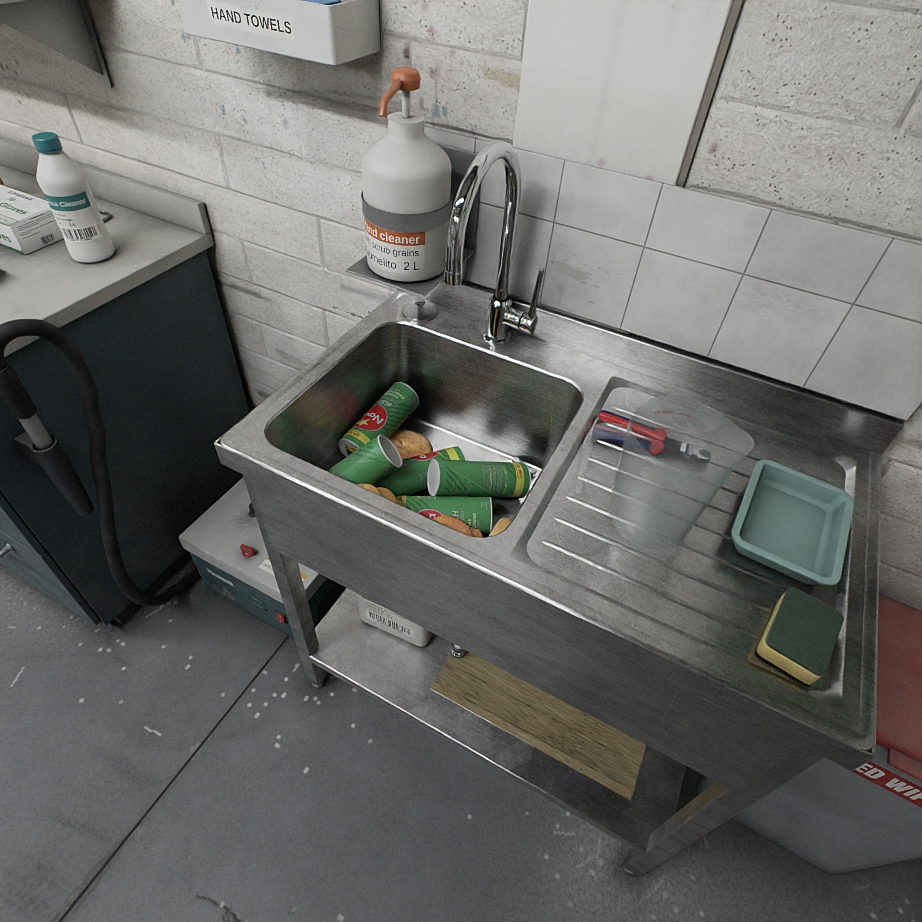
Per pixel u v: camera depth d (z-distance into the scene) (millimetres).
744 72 726
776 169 773
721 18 701
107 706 1458
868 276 790
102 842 1263
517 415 1116
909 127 686
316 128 1060
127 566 1527
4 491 1155
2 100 1422
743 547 752
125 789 1335
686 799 1384
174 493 1581
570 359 1056
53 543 1300
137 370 1327
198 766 1376
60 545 1318
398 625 1355
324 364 1007
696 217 844
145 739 1410
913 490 959
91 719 1435
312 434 1020
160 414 1435
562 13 772
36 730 1411
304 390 960
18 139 1487
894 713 914
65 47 1130
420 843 1294
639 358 1021
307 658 1384
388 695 1316
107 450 1336
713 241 854
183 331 1403
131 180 1361
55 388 1169
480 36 840
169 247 1295
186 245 1308
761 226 812
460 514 1004
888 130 698
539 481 846
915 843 1045
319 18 804
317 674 1452
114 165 1379
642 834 1155
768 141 758
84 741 1400
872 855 1147
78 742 1397
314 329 1409
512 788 1380
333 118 1032
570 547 776
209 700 1481
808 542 797
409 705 1304
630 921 1219
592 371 1035
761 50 705
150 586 1649
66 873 1223
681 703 724
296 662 1562
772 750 696
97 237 1202
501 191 958
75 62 1235
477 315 1128
